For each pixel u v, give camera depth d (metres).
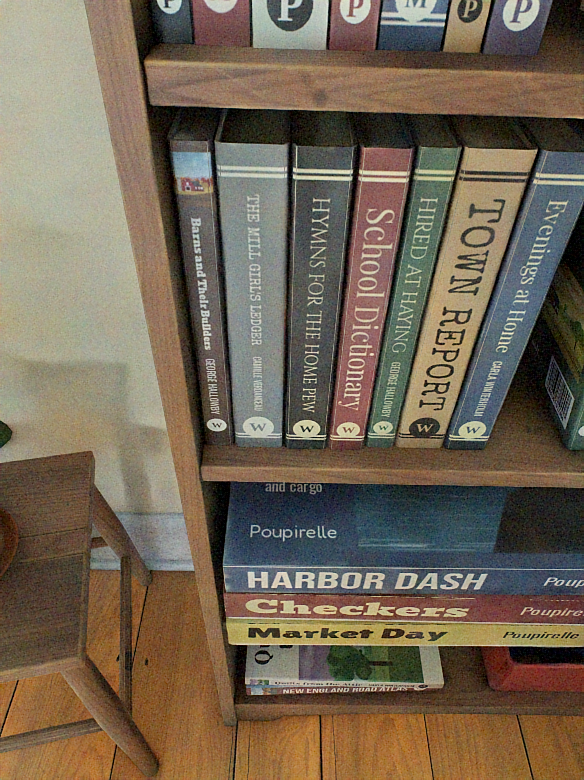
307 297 0.354
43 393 0.790
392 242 0.327
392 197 0.308
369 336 0.375
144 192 0.281
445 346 0.386
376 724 0.902
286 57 0.253
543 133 0.319
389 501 0.545
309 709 0.848
